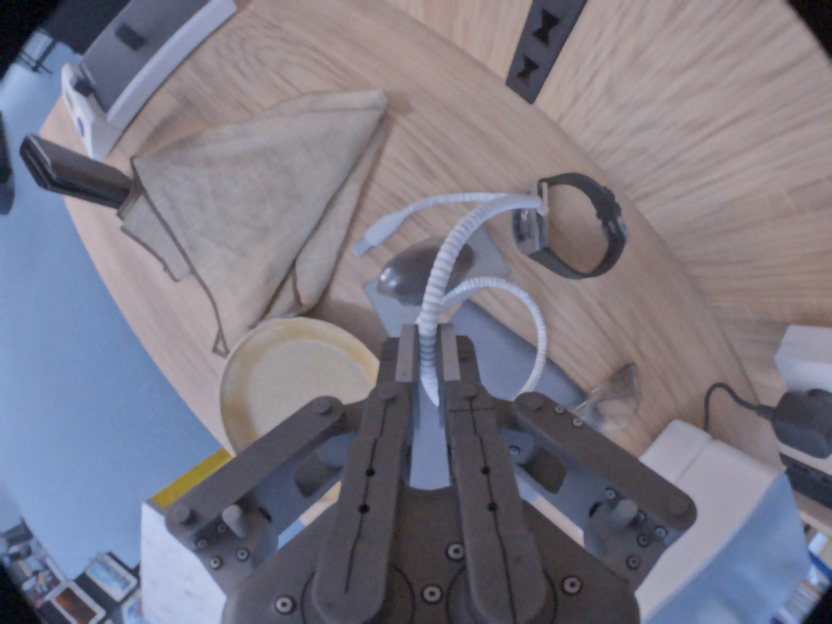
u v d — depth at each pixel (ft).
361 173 0.791
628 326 0.832
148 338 0.860
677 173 0.582
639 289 0.827
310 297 0.810
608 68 0.506
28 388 4.089
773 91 0.256
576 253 0.826
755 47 0.229
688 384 0.836
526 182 0.820
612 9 0.377
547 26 0.608
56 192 0.452
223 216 0.780
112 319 3.951
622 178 0.760
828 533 0.545
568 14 0.450
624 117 0.586
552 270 0.791
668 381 0.837
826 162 0.244
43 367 4.045
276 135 0.774
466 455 0.237
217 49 0.810
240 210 0.776
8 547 3.287
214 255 0.800
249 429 0.834
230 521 0.198
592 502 0.238
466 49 0.779
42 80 3.747
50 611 1.117
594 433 0.263
